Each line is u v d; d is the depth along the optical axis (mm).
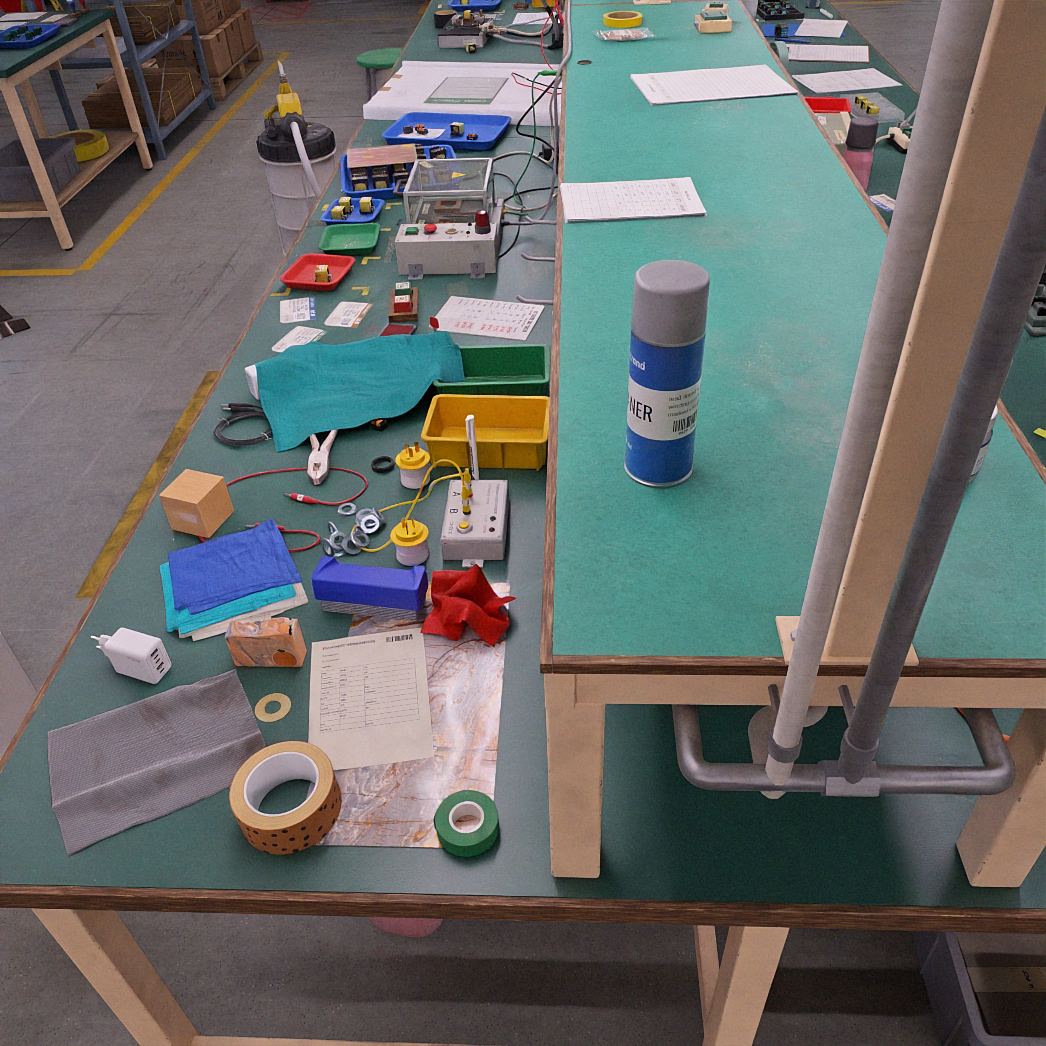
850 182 1449
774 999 1556
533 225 2243
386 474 1490
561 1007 1560
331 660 1186
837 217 1347
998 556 785
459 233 2030
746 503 852
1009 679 715
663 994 1570
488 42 3665
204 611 1247
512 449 1459
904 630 584
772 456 906
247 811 964
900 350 459
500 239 2174
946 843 959
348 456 1532
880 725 651
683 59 2046
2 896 964
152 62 6144
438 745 1078
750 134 1643
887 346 455
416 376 1718
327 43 6900
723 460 905
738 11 2383
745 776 703
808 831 976
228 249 4047
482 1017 1553
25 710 1771
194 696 1134
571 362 1060
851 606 664
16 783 1062
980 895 915
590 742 792
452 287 2001
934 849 955
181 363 3292
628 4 2498
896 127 2582
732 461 903
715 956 1448
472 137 2721
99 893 954
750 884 933
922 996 1551
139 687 1165
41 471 2817
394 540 1296
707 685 736
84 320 3579
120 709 1130
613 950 1630
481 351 1675
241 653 1169
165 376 3226
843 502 520
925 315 512
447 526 1319
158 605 1278
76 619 2319
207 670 1183
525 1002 1568
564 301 1177
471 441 1388
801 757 1047
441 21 3862
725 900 922
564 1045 1514
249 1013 1572
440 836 966
